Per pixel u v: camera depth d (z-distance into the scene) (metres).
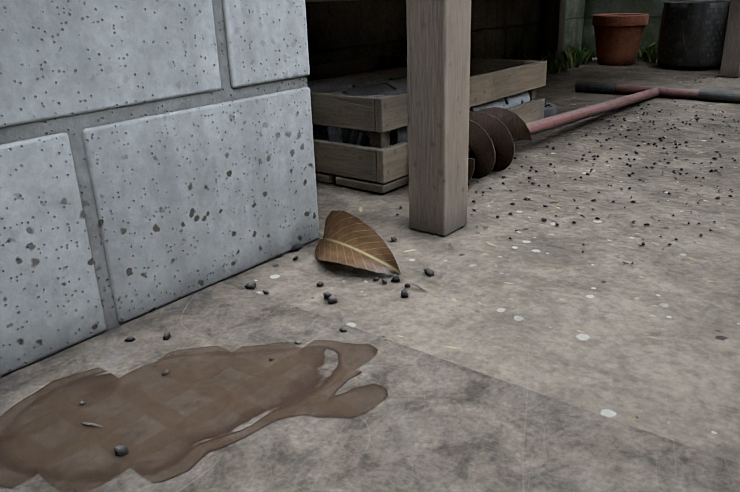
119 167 0.531
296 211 0.705
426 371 0.481
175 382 0.475
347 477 0.378
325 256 0.674
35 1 0.454
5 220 0.468
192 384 0.472
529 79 1.165
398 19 1.575
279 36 0.635
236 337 0.537
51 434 0.422
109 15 0.498
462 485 0.369
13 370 0.495
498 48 1.985
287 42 0.644
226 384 0.471
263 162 0.653
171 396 0.459
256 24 0.610
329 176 0.947
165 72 0.546
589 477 0.371
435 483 0.371
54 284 0.507
